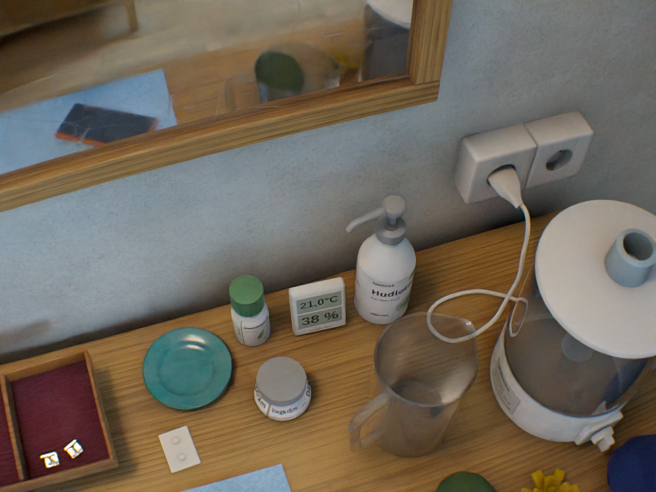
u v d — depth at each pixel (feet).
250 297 2.733
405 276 2.771
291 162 2.595
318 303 2.877
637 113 3.030
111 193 2.422
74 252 2.600
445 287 3.138
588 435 2.560
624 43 2.612
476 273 3.177
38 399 2.676
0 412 2.639
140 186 2.443
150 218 2.591
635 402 2.808
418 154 2.786
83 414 2.646
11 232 2.402
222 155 2.454
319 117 2.318
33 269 2.597
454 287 3.138
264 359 2.955
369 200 2.926
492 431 2.765
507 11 2.307
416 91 2.359
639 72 2.791
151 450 2.731
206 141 2.244
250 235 2.863
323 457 2.720
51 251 2.553
